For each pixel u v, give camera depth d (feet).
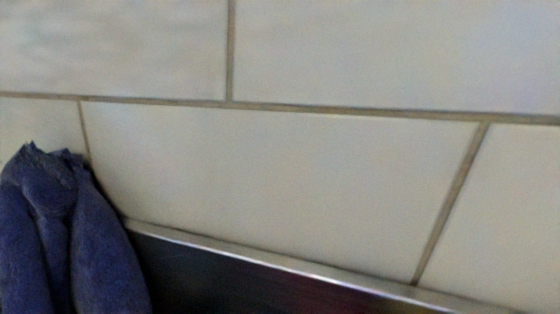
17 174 0.589
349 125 0.441
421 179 0.432
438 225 0.454
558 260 0.405
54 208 0.604
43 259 0.620
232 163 0.550
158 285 0.732
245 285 0.609
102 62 0.574
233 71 0.479
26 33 0.621
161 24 0.493
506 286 0.446
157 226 0.687
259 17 0.429
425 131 0.405
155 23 0.497
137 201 0.699
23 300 0.568
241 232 0.611
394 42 0.378
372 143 0.439
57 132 0.712
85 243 0.635
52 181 0.603
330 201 0.503
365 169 0.458
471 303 0.461
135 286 0.628
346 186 0.481
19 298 0.568
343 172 0.474
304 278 0.540
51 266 0.628
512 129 0.366
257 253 0.588
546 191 0.379
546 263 0.412
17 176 0.592
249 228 0.598
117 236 0.635
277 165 0.515
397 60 0.385
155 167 0.632
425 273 0.489
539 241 0.405
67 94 0.648
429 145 0.410
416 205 0.450
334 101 0.436
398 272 0.507
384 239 0.493
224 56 0.474
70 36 0.578
